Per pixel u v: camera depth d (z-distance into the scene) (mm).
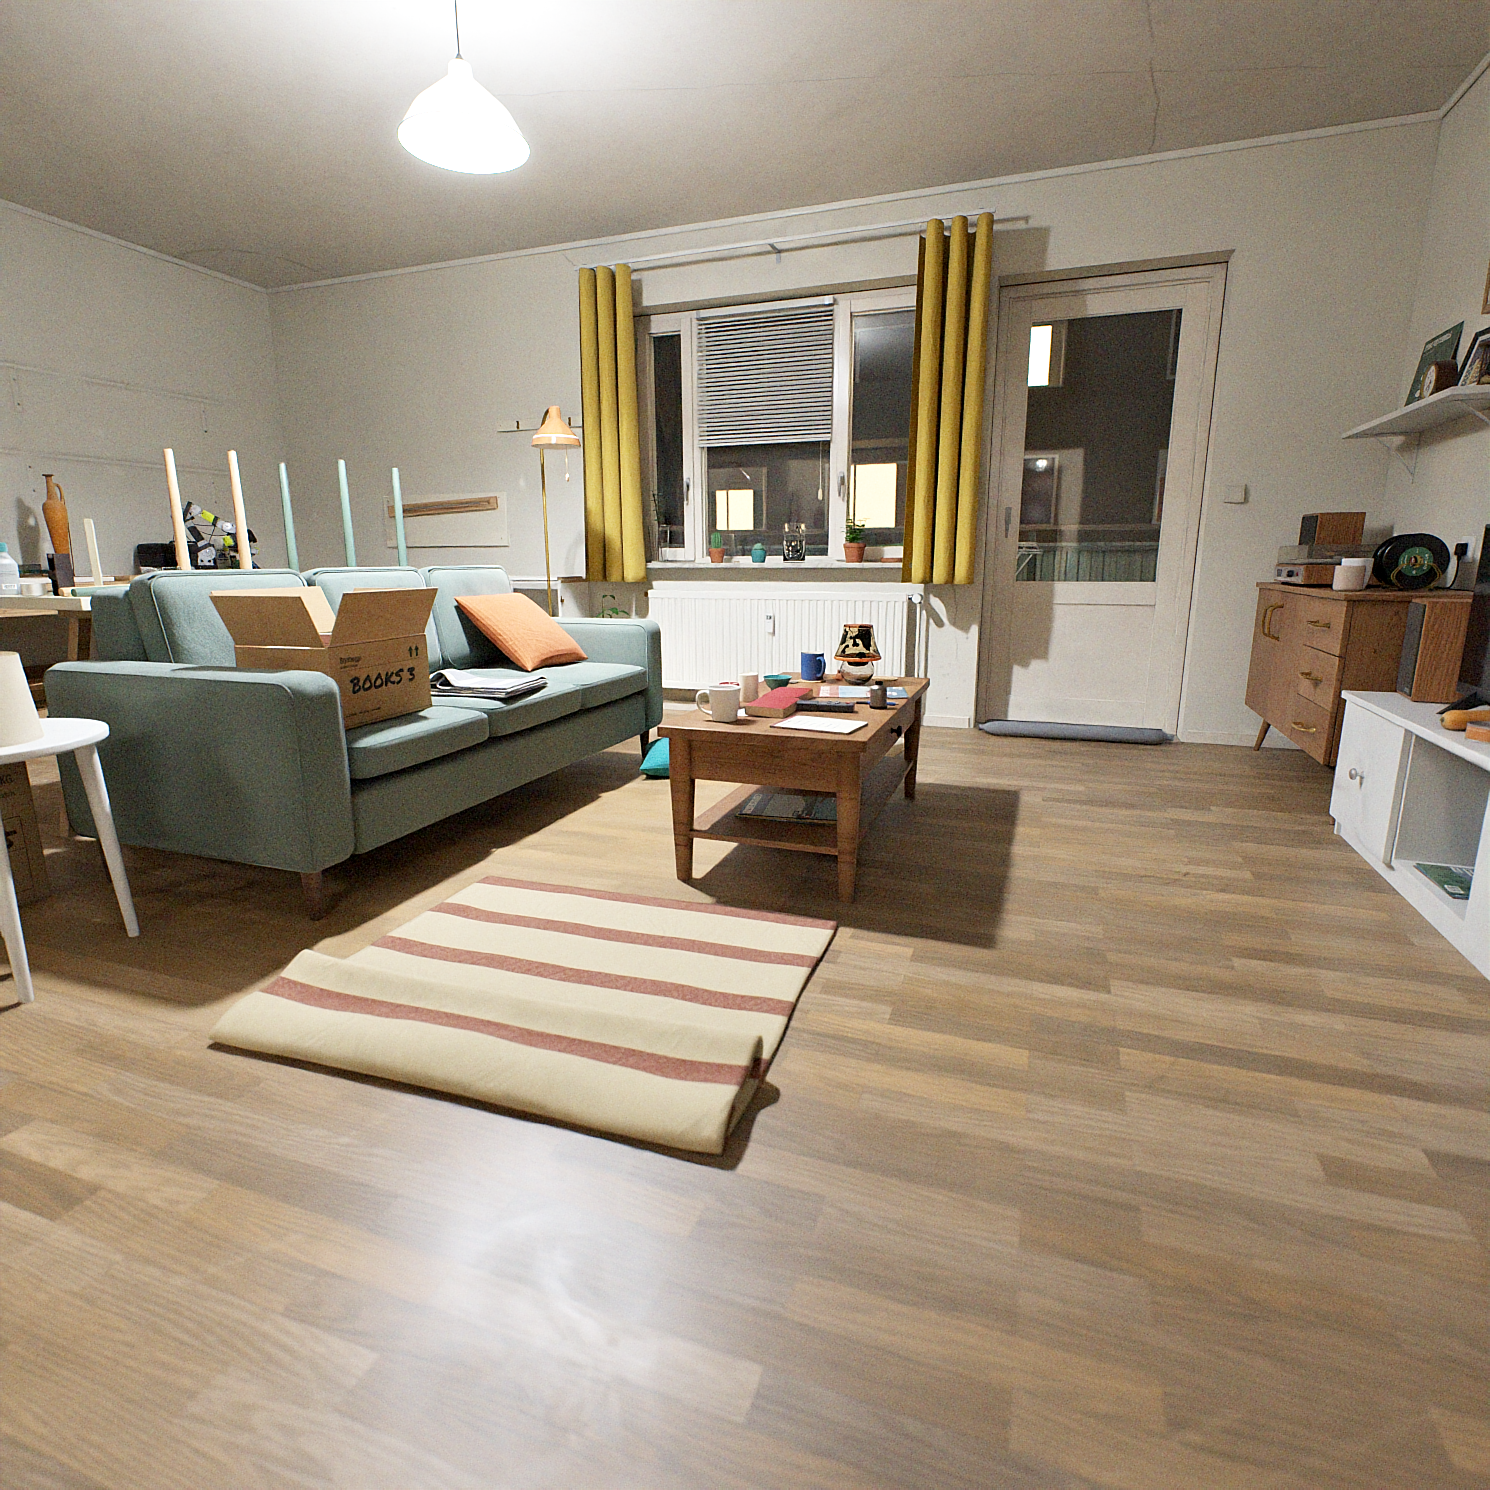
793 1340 925
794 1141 1240
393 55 2775
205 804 1974
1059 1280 1000
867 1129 1265
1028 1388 870
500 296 4638
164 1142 1244
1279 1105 1316
